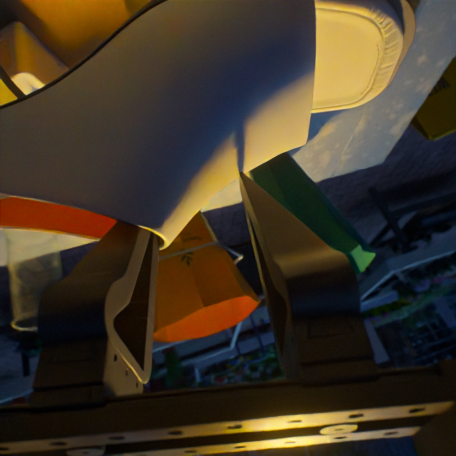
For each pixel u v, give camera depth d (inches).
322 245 4.69
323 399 3.57
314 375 3.70
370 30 5.74
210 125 5.30
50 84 6.11
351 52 6.19
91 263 4.88
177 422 3.56
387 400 3.51
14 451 3.86
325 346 3.84
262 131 5.73
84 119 5.56
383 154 39.43
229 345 139.89
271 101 5.43
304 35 5.12
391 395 3.54
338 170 39.22
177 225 5.76
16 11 16.68
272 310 5.48
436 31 26.37
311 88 5.49
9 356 162.31
